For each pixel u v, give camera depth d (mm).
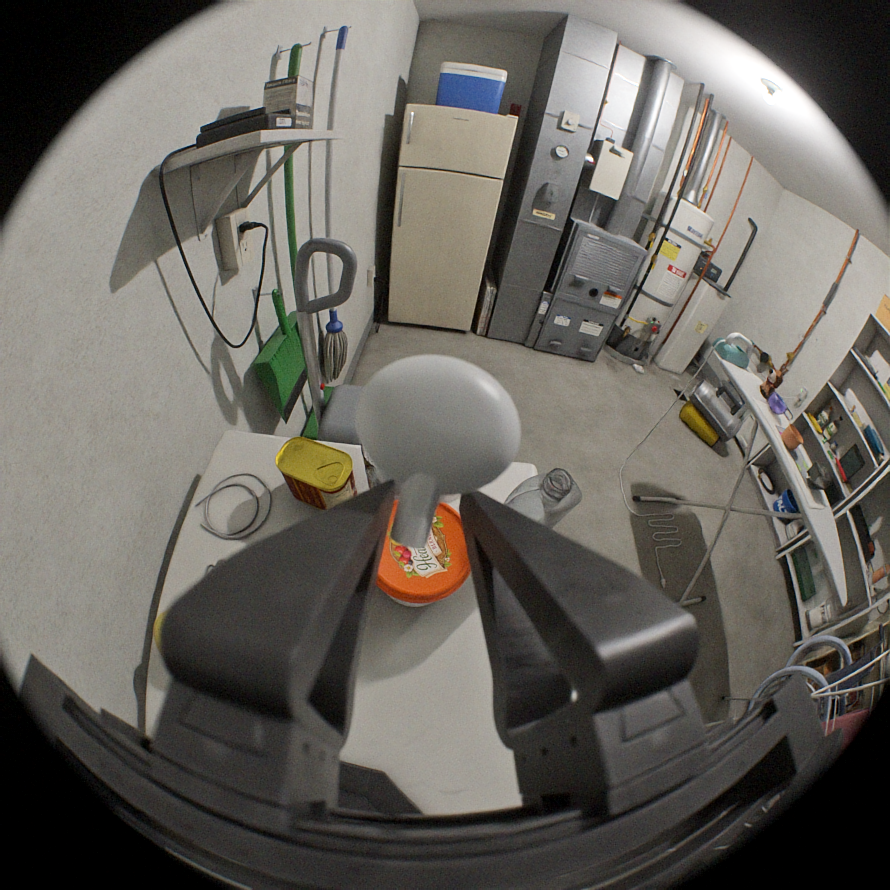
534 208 1489
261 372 655
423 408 70
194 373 455
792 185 829
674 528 1476
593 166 1250
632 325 2225
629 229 1633
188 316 401
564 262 1732
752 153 915
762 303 1831
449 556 297
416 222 1590
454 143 1193
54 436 158
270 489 424
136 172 151
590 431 1832
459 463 71
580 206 1571
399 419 70
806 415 1299
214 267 431
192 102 150
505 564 64
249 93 247
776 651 951
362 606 67
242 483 416
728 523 1544
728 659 980
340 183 904
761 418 774
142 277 262
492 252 2312
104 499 251
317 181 723
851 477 883
